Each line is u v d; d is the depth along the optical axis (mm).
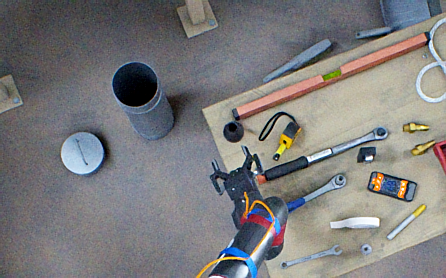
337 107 3069
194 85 3889
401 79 3076
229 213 3851
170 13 3911
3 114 3880
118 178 3861
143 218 3849
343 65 3023
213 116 3067
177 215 3850
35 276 3832
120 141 3872
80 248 3840
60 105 3883
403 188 3023
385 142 3061
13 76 3891
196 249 3840
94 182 3860
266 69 3894
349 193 3049
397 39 3085
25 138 3873
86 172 3804
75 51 3899
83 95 3886
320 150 3059
